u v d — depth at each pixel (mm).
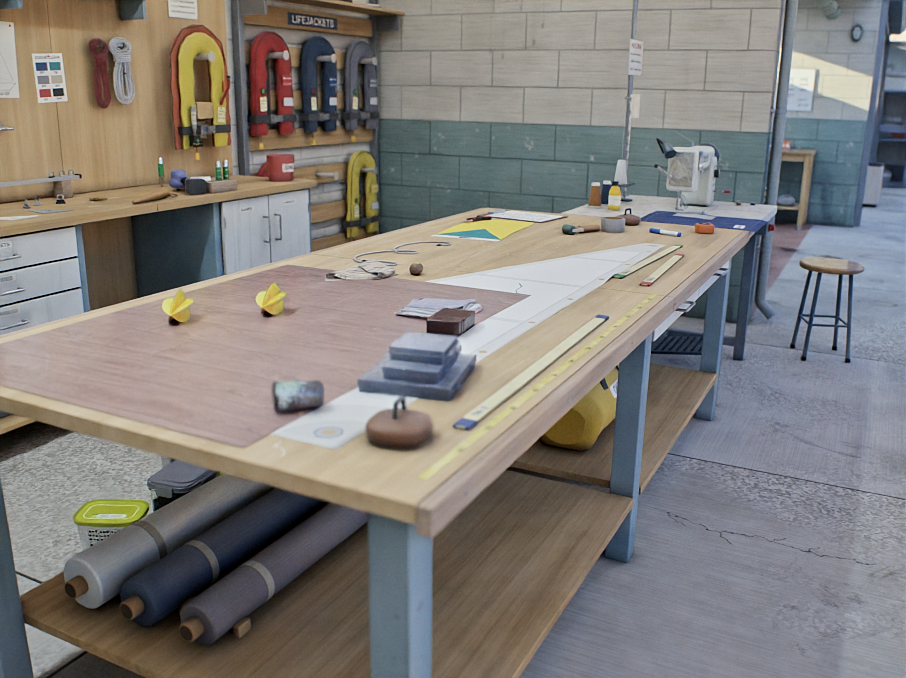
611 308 2110
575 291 2283
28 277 2972
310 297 2166
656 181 5110
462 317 1860
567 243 3012
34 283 2997
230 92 4551
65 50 3577
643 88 5008
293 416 1378
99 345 1737
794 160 8640
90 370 1583
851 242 8078
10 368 1585
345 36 5410
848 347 4349
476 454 1251
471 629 1797
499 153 5524
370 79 5576
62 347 1720
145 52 3967
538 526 2233
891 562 2475
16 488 2848
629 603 2268
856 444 3331
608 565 2452
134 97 3949
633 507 2429
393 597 1210
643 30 4925
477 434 1321
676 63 4888
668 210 3905
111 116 3847
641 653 2062
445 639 1762
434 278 2414
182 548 1885
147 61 3986
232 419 1361
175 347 1732
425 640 1266
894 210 10551
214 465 1246
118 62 3769
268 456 1229
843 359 4423
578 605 2257
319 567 2022
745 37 4685
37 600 1860
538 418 1402
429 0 5480
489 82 5435
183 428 1321
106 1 3725
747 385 4001
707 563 2467
